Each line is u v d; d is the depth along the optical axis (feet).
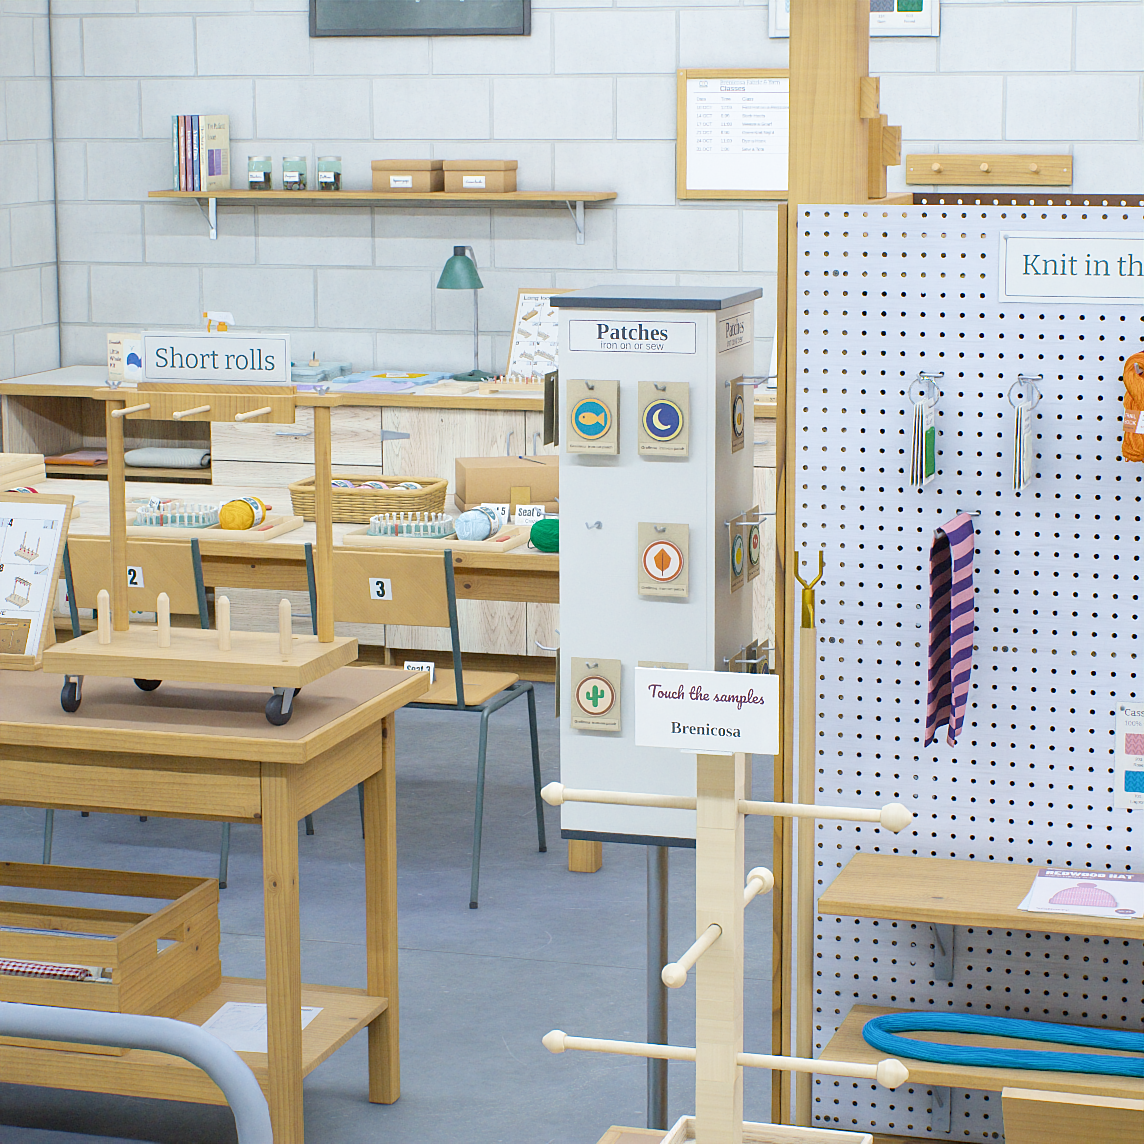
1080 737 12.510
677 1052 7.502
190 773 15.790
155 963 16.631
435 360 31.252
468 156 30.786
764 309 30.107
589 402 13.590
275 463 29.867
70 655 16.018
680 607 13.739
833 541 12.695
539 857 22.913
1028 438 12.205
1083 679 12.467
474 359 30.675
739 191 29.912
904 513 12.583
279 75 31.271
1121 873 12.485
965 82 29.146
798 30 12.411
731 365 13.794
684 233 30.231
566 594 13.896
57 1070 16.324
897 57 29.304
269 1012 15.854
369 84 30.992
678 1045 18.438
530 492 24.050
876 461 12.583
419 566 21.328
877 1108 13.042
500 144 30.663
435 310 31.164
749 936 20.776
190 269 31.921
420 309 31.211
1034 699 12.543
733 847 7.332
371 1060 17.384
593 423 13.598
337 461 29.662
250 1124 6.883
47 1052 16.338
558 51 30.322
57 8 31.898
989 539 12.492
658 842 13.955
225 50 31.400
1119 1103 6.722
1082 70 28.793
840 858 12.910
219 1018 16.913
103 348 32.374
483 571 22.357
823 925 12.982
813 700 12.526
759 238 30.008
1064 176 28.939
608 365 13.657
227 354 16.219
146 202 31.958
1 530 17.686
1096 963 12.644
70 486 25.871
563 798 7.485
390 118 30.973
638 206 30.339
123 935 16.272
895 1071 7.323
